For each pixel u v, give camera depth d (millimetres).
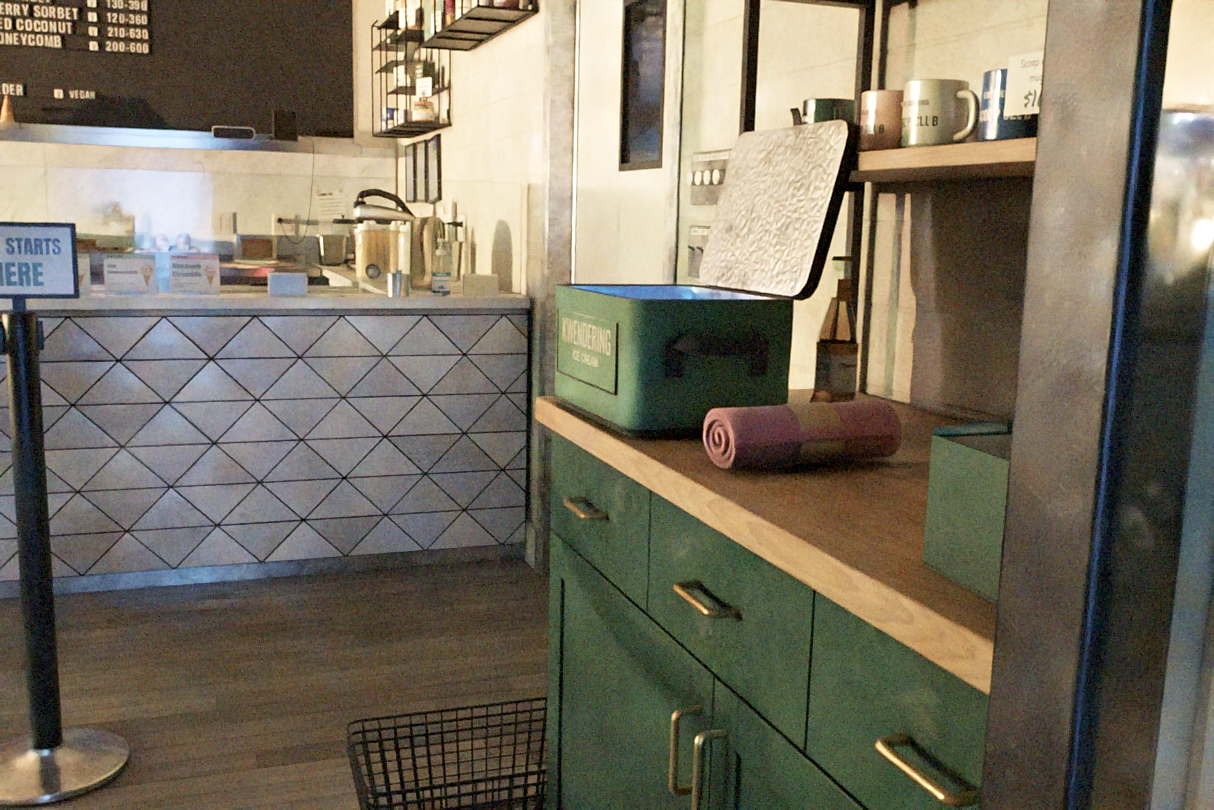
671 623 1364
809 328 2108
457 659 3080
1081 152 418
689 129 2583
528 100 3795
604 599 1590
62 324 3353
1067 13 422
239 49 5868
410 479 3784
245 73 5897
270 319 3548
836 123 1514
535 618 3411
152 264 3458
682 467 1302
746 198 1703
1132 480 421
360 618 3374
